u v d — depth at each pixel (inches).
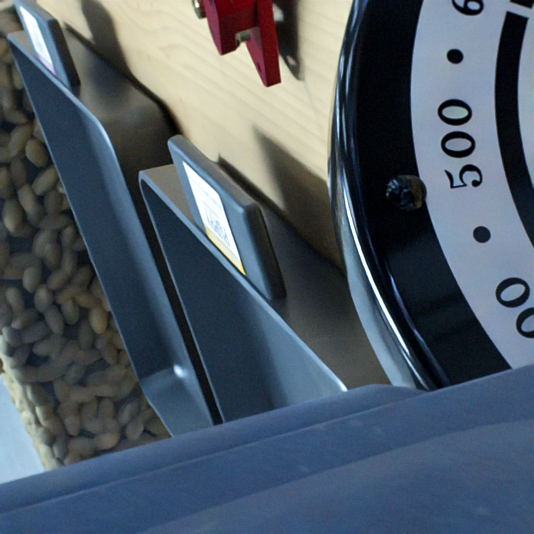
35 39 25.95
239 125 19.30
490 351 5.20
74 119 30.23
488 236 5.34
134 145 22.74
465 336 5.21
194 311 22.30
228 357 22.71
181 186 20.16
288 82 16.37
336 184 5.54
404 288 5.26
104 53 26.55
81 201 30.87
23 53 29.56
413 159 5.42
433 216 5.35
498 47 5.60
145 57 23.24
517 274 5.30
